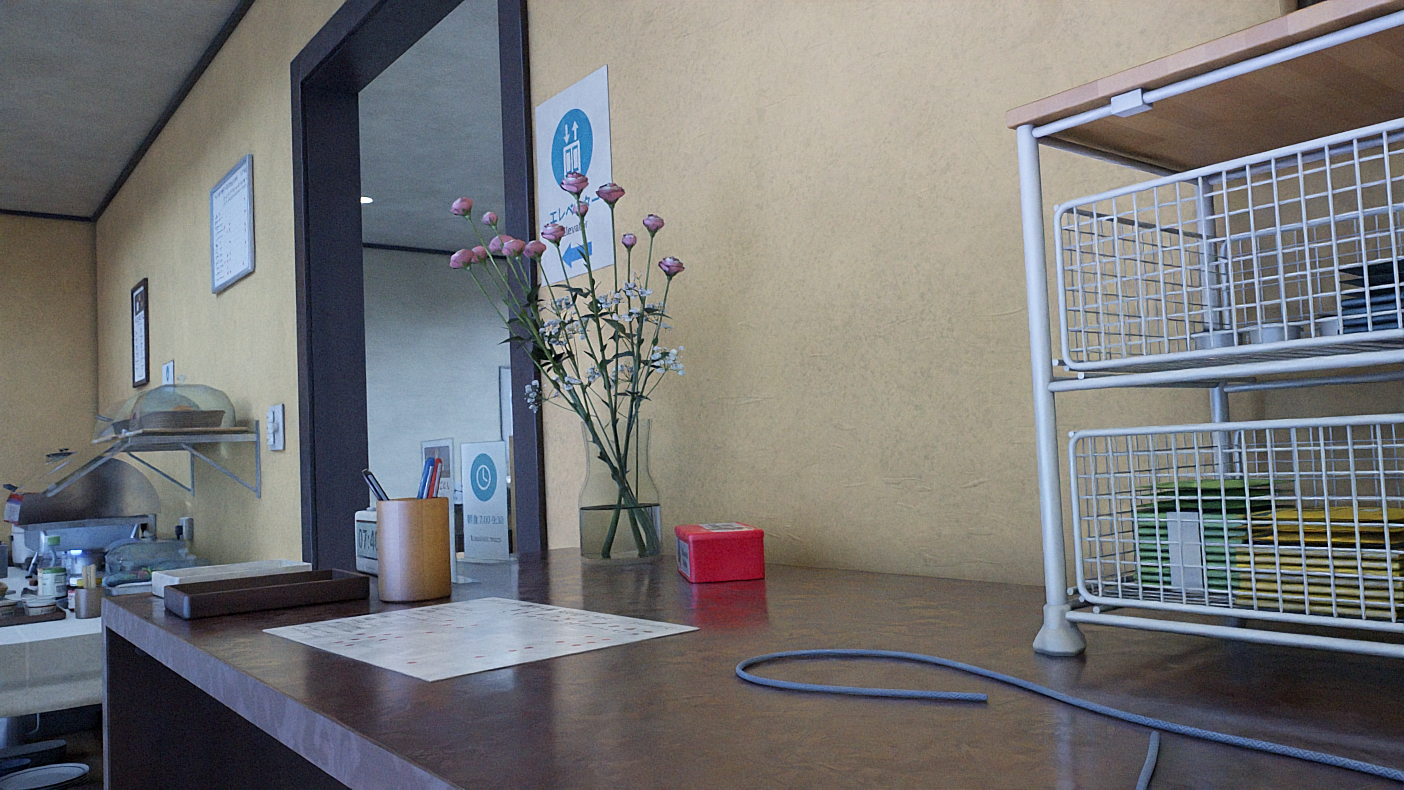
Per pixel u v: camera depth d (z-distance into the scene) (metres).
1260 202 0.757
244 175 2.977
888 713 0.480
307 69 2.491
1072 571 0.880
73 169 4.466
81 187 4.744
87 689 2.315
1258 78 0.552
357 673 0.632
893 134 1.037
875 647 0.640
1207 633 0.531
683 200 1.317
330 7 2.398
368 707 0.540
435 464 1.025
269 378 2.806
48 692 2.272
